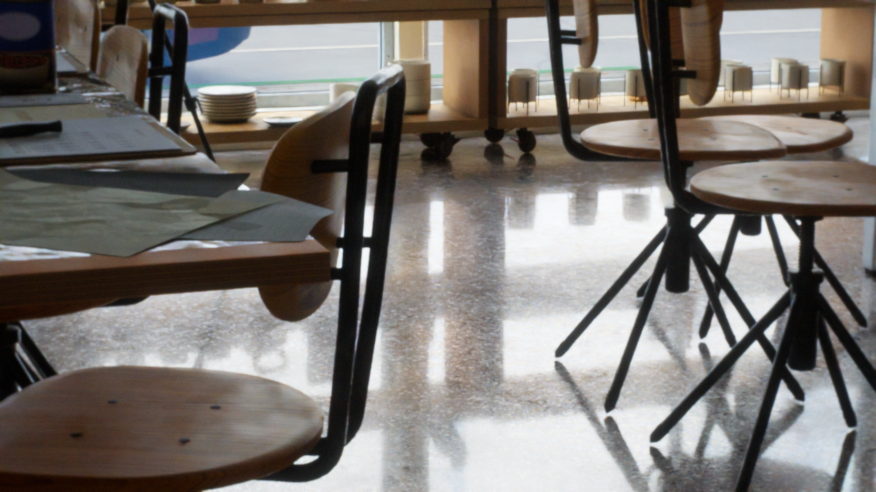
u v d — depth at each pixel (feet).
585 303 14.280
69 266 4.404
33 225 4.829
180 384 7.105
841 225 17.191
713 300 12.566
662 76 9.730
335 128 6.274
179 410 6.790
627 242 16.452
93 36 10.130
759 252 16.058
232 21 19.493
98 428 6.581
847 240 16.545
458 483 10.276
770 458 10.699
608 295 12.377
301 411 6.779
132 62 8.844
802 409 11.622
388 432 11.161
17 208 5.041
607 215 17.637
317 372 12.418
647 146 11.422
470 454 10.762
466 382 12.193
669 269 12.031
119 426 6.604
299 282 4.560
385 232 6.629
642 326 11.694
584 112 21.121
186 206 5.076
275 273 4.534
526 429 11.221
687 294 14.567
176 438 6.471
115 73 9.209
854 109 22.205
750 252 16.058
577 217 17.542
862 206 9.461
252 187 19.040
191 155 5.959
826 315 10.170
